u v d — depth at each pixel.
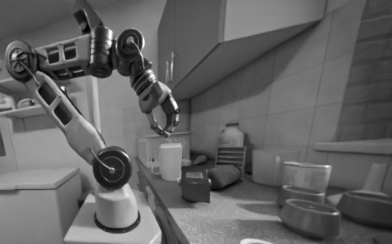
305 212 0.240
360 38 0.356
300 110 0.473
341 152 0.390
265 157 0.599
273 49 0.544
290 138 0.506
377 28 0.346
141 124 1.338
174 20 0.814
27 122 1.621
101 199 0.321
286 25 0.428
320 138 0.429
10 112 1.327
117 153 0.297
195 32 0.606
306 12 0.414
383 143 0.324
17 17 1.245
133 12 1.179
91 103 0.481
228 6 0.449
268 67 0.566
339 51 0.383
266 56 0.571
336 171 0.401
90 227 0.342
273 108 0.556
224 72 0.724
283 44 0.510
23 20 1.280
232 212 0.338
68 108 0.314
